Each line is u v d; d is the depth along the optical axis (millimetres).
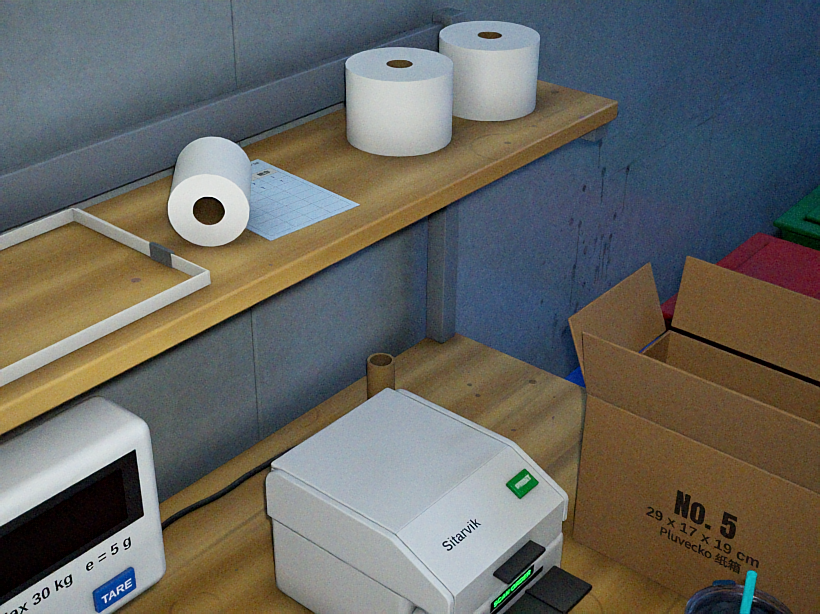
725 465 1110
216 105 1169
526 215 1799
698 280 1268
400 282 1595
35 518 794
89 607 866
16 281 947
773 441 1048
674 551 1194
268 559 1250
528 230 1819
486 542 1073
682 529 1175
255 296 958
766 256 2316
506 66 1242
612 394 1158
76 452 819
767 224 2646
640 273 1265
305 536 1127
